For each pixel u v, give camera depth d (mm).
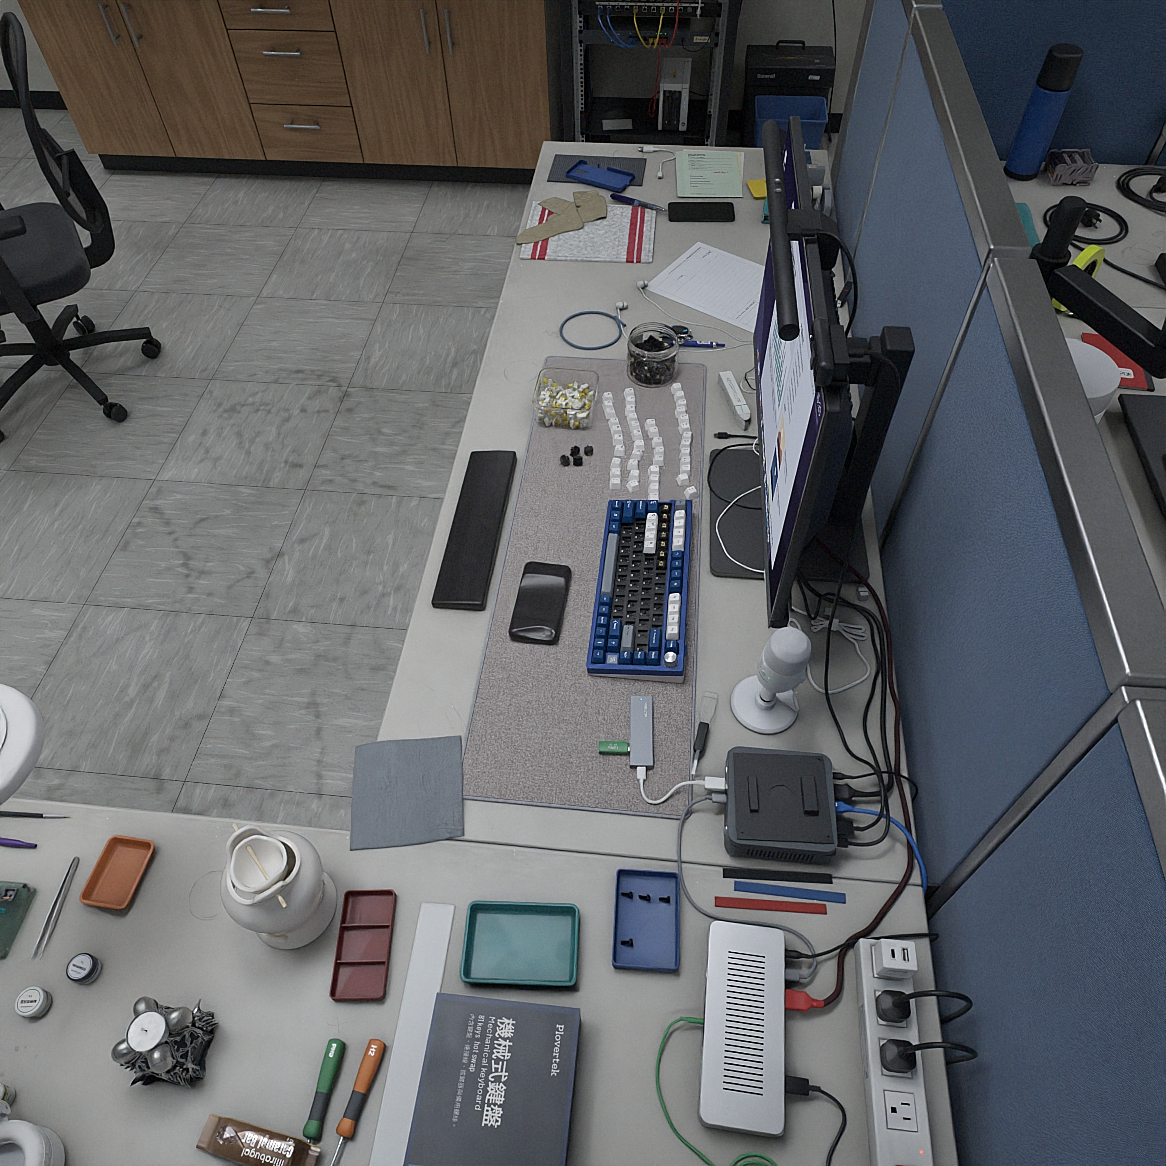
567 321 1730
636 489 1439
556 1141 851
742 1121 873
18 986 991
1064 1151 724
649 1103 909
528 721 1182
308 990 983
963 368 1114
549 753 1152
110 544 2382
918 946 998
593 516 1408
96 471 2556
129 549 2369
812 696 1200
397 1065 933
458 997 932
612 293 1785
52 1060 945
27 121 2101
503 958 997
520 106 3217
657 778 1128
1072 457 825
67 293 2399
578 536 1382
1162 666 683
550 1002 970
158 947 1014
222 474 2538
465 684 1223
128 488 2511
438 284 3099
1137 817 654
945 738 1081
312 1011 969
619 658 1211
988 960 904
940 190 1270
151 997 981
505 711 1192
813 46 3405
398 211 3405
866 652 1242
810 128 3181
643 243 1887
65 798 1929
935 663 1139
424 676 1233
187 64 3226
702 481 1451
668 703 1195
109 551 2366
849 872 1051
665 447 1502
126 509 2460
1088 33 1883
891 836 1078
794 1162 875
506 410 1573
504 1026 914
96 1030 962
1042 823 806
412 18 3023
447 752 1158
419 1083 883
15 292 2282
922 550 1230
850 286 1754
